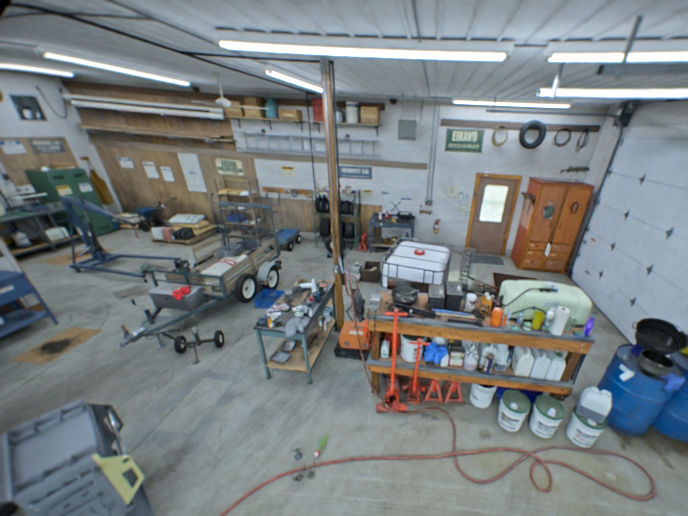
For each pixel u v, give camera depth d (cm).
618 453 318.4
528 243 695.6
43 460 197.2
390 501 266.0
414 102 661.6
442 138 689.2
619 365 325.0
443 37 223.0
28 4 205.8
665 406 335.8
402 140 701.1
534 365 322.9
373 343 321.1
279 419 333.3
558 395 338.5
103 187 821.3
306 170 760.3
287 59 313.5
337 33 228.3
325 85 314.0
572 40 219.9
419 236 809.4
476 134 676.8
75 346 423.6
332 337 466.0
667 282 428.9
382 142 708.2
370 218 760.1
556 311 291.3
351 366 412.3
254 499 263.3
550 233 680.5
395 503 264.8
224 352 424.1
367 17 185.7
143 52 363.7
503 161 697.1
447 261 460.2
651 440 334.7
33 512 181.3
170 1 194.2
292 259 719.7
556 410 318.9
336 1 170.4
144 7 205.3
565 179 689.7
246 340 449.4
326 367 408.1
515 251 764.8
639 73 180.5
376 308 310.2
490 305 312.8
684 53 213.9
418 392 359.3
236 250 624.5
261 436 314.6
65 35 321.2
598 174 637.9
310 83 473.2
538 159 686.5
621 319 514.4
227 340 447.3
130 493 220.8
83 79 724.6
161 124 748.8
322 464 289.9
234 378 382.7
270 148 721.6
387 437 320.3
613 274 546.6
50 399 347.9
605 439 331.7
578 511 268.0
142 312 500.4
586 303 298.2
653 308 448.8
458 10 172.9
